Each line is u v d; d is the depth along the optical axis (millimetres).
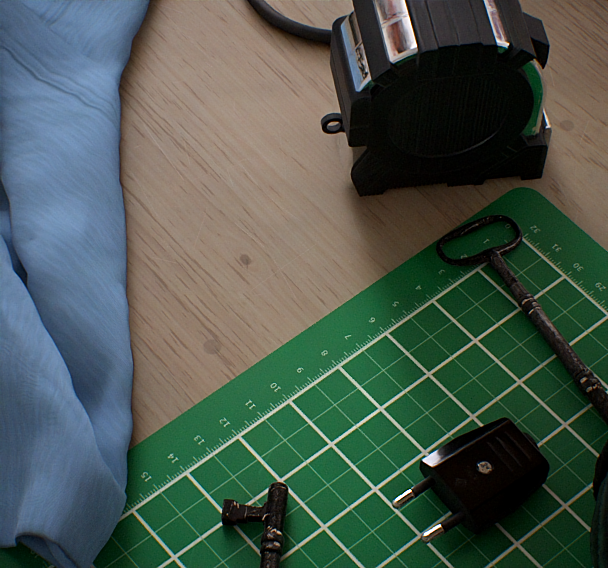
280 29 825
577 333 728
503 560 667
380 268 747
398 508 671
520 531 674
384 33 716
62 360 677
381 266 748
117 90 785
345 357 718
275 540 660
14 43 793
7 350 678
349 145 739
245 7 833
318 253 751
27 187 732
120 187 750
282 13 831
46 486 642
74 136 754
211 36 822
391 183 765
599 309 735
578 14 837
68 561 637
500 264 740
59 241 712
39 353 673
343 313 730
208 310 732
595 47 825
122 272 727
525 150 761
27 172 738
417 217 764
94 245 721
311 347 720
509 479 671
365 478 686
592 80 813
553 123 797
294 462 689
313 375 712
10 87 778
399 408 705
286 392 707
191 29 824
